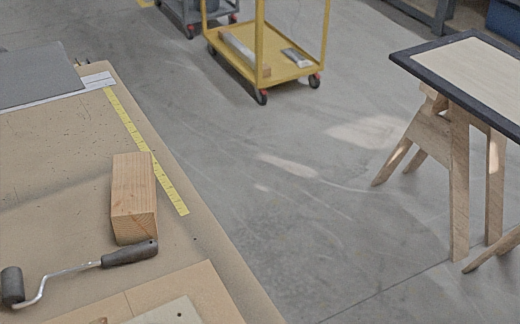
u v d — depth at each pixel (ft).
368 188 8.568
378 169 8.922
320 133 9.685
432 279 7.195
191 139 9.560
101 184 4.267
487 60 6.675
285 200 8.363
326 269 7.329
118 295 3.440
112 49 12.110
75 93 5.266
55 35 12.640
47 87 5.332
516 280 7.179
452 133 6.639
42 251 3.739
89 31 12.793
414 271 7.299
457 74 6.420
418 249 7.596
